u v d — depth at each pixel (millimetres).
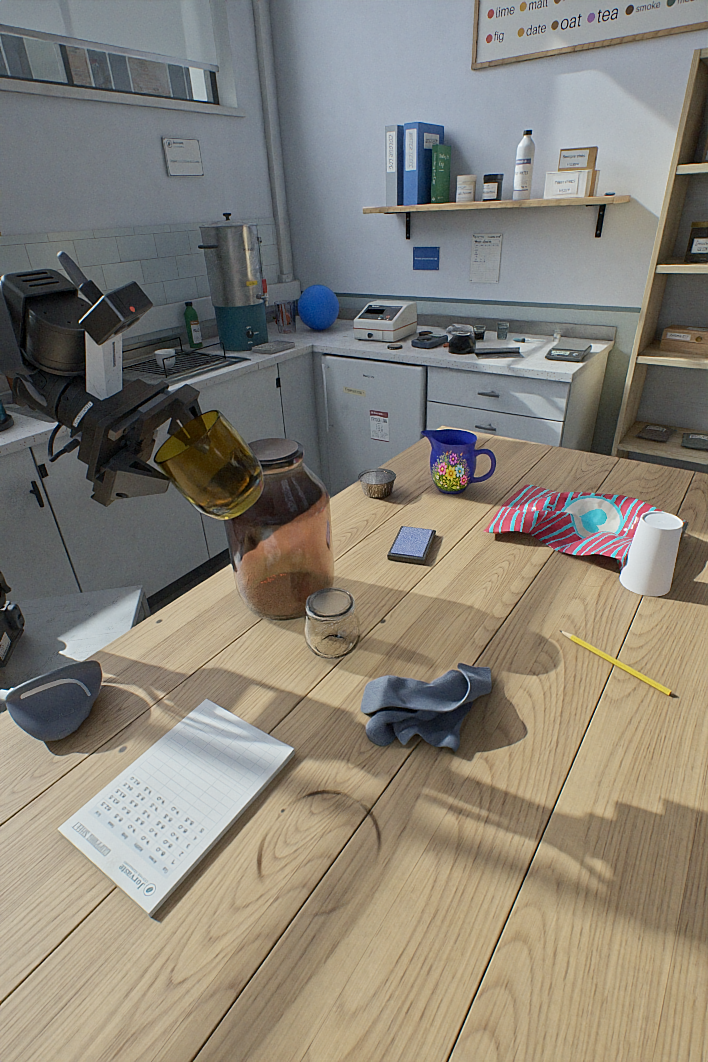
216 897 528
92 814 598
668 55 2010
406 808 597
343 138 2817
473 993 456
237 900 525
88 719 722
